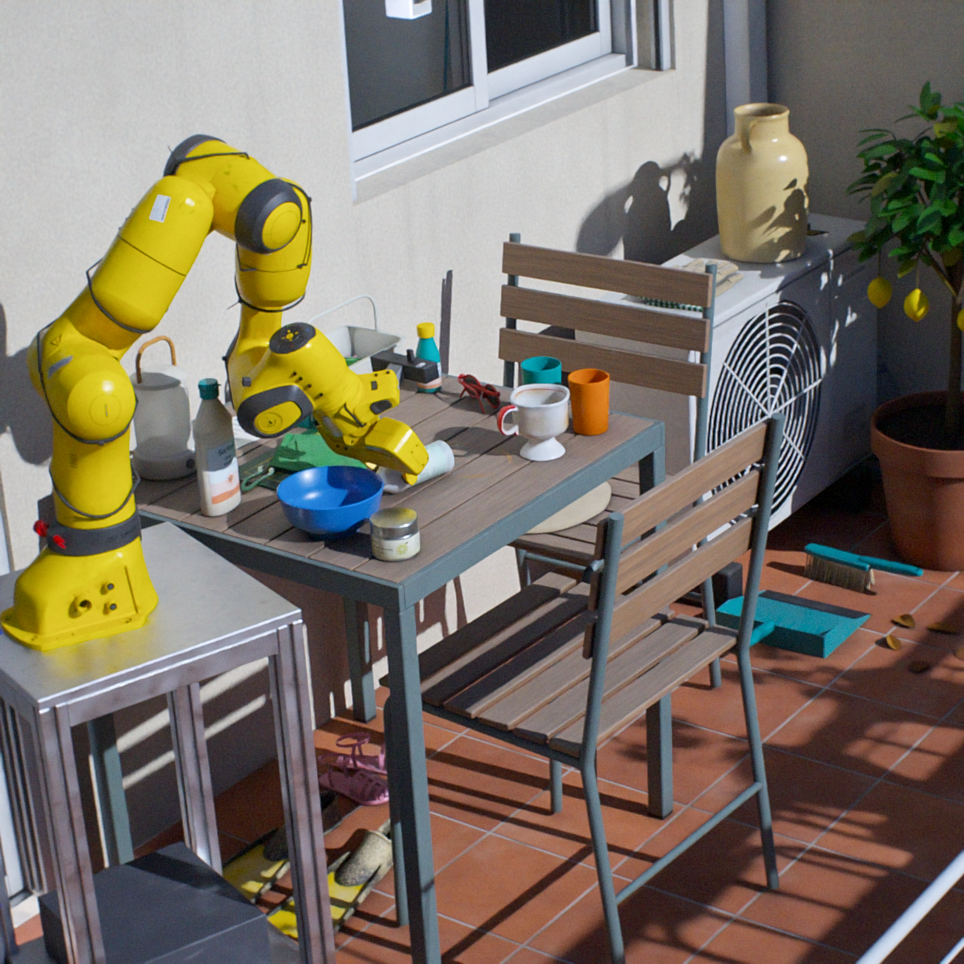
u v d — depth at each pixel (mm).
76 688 3112
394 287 4446
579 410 3819
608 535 3290
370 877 4002
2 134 3579
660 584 3491
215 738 4279
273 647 3281
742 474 5229
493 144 4627
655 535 3433
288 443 3858
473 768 4348
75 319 3184
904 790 4182
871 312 5178
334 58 4175
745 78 5231
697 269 4821
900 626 4753
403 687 3437
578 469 3716
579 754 3474
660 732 4075
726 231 4926
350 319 4359
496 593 4925
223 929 3464
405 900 3857
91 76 3706
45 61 3620
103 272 3148
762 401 5008
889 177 4681
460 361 4663
